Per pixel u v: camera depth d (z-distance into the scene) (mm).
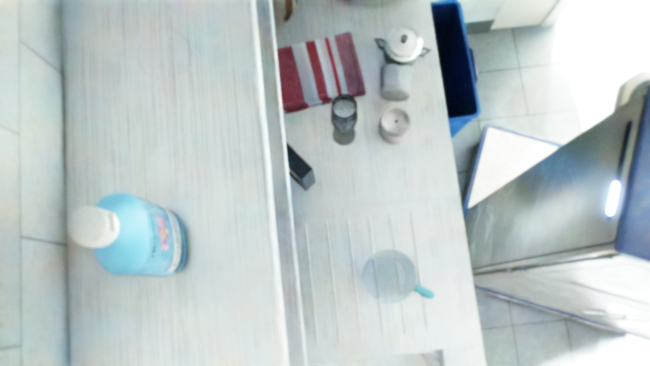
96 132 670
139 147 665
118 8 699
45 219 609
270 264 637
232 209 650
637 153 828
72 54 689
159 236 544
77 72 684
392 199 1386
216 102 674
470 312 1332
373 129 1420
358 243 1367
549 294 1580
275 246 633
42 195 608
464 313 1332
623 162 866
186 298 632
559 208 1092
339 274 1354
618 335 2181
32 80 614
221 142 665
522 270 1257
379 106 1431
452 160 1401
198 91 677
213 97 675
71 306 632
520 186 1426
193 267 638
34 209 589
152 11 697
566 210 1051
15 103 575
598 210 907
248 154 661
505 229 1450
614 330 2107
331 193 1391
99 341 624
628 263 853
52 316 601
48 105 644
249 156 661
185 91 677
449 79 2047
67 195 656
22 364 536
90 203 654
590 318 1921
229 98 675
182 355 620
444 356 1315
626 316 1549
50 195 626
